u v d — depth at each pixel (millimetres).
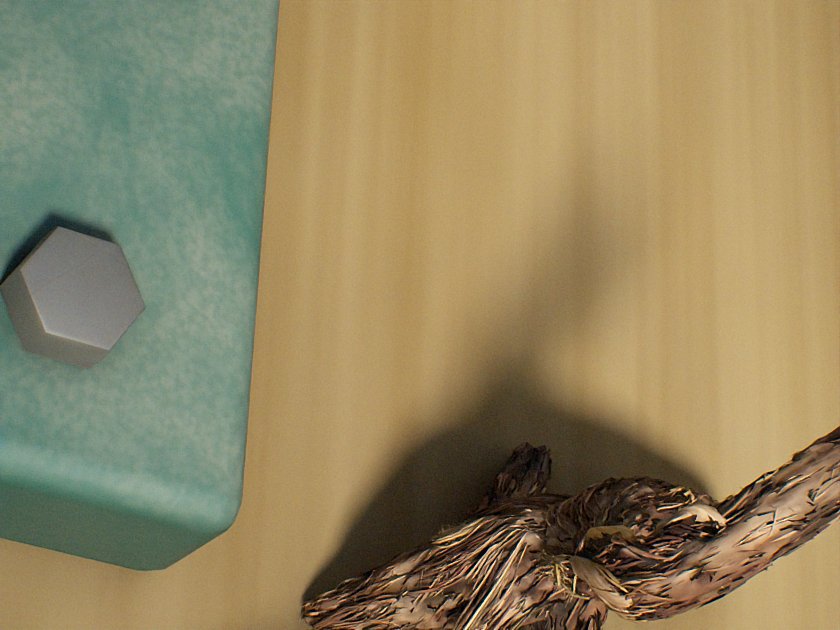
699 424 326
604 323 323
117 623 265
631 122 341
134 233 259
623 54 345
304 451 288
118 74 266
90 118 262
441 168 317
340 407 293
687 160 344
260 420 286
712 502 290
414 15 325
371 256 305
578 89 337
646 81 346
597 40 343
